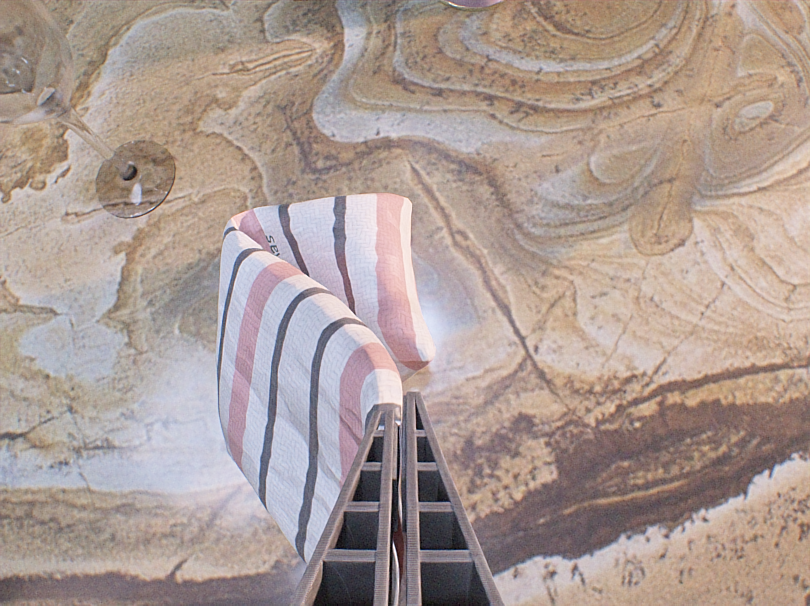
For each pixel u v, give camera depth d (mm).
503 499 283
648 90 340
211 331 307
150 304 312
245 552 278
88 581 275
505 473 286
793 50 348
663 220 318
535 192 324
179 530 281
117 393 299
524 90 341
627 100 338
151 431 294
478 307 308
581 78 343
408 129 335
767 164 327
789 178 324
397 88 342
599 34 351
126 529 281
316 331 185
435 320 306
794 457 284
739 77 343
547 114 336
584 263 313
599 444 289
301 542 210
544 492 283
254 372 227
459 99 340
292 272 225
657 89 340
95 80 351
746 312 304
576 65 345
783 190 322
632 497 282
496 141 332
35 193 331
